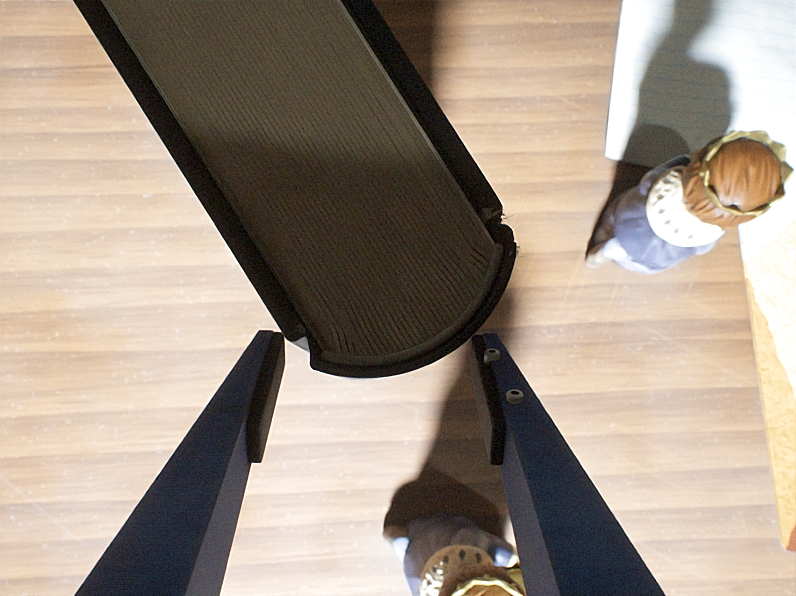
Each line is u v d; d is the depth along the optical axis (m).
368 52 0.123
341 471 0.345
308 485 0.344
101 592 0.083
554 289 0.357
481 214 0.121
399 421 0.348
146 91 0.117
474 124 0.362
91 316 0.347
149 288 0.349
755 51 0.367
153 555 0.088
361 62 0.123
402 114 0.122
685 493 0.351
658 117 0.366
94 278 0.348
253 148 0.121
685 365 0.356
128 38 0.121
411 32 0.365
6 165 0.351
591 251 0.352
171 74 0.121
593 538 0.092
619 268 0.359
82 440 0.342
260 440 0.120
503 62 0.365
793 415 0.353
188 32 0.122
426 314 0.119
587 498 0.100
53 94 0.355
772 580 0.349
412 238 0.120
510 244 0.118
